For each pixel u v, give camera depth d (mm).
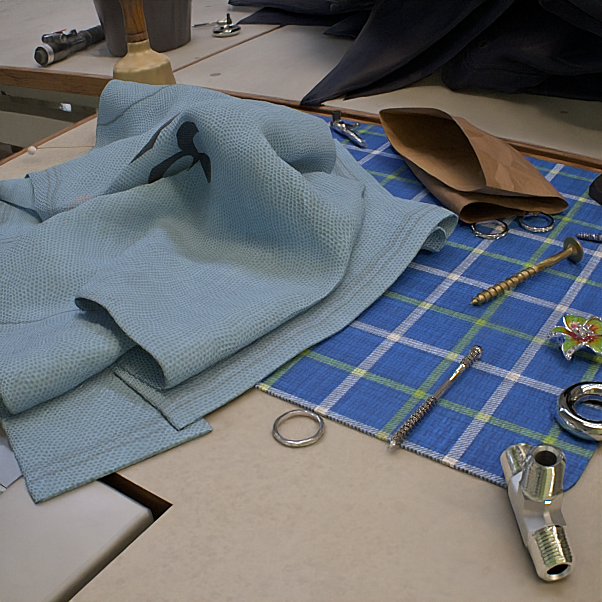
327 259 390
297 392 335
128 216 438
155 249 406
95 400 337
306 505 284
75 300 365
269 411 328
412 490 286
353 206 406
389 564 259
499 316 369
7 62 860
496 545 261
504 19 619
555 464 243
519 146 543
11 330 384
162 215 453
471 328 363
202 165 450
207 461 306
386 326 369
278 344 357
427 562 258
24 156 593
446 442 303
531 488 248
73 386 338
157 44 796
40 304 398
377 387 334
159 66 576
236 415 328
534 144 540
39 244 409
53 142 612
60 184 473
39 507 288
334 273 386
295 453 307
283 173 387
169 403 329
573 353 342
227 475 299
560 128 561
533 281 392
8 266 404
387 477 293
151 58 577
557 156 529
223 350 342
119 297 351
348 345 359
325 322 371
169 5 777
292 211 389
